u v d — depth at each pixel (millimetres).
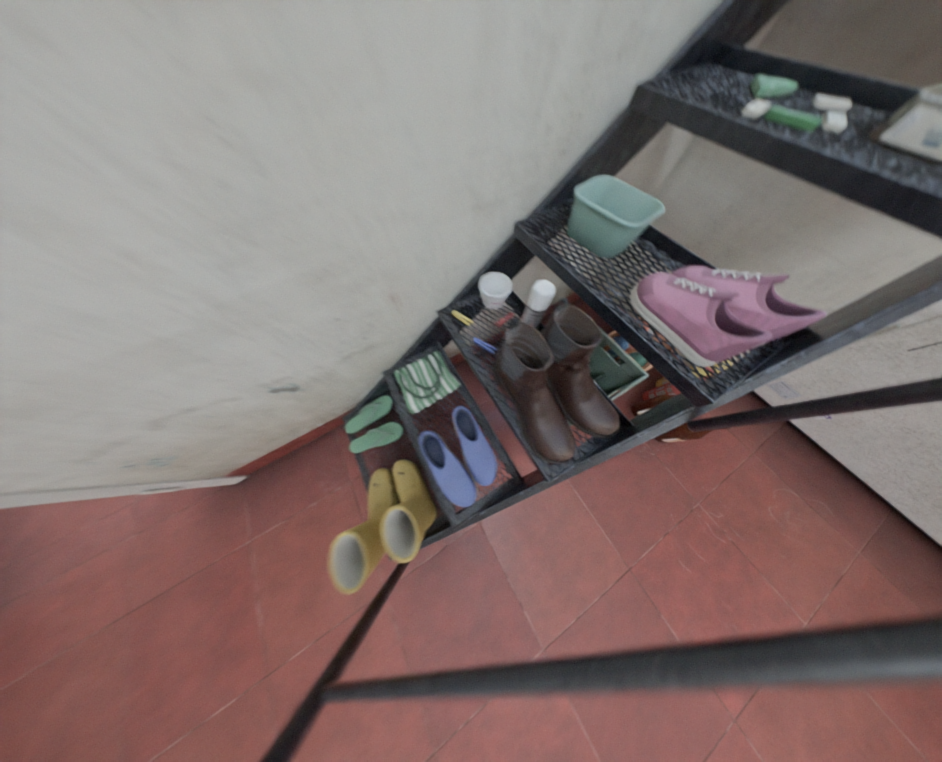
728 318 330
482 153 415
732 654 110
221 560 838
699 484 930
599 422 457
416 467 778
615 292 433
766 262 696
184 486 766
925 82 425
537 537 858
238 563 833
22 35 173
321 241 393
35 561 842
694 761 631
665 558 827
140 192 257
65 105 201
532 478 579
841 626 99
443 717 670
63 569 831
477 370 567
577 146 508
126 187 250
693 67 448
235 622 764
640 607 770
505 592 790
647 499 909
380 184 371
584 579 803
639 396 1098
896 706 670
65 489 529
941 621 85
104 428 461
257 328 460
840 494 909
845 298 607
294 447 983
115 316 332
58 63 187
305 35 233
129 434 503
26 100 191
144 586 808
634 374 885
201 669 718
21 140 203
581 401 467
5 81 182
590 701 680
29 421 382
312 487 940
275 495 929
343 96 278
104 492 594
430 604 779
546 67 361
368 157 336
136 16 188
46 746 654
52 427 408
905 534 850
